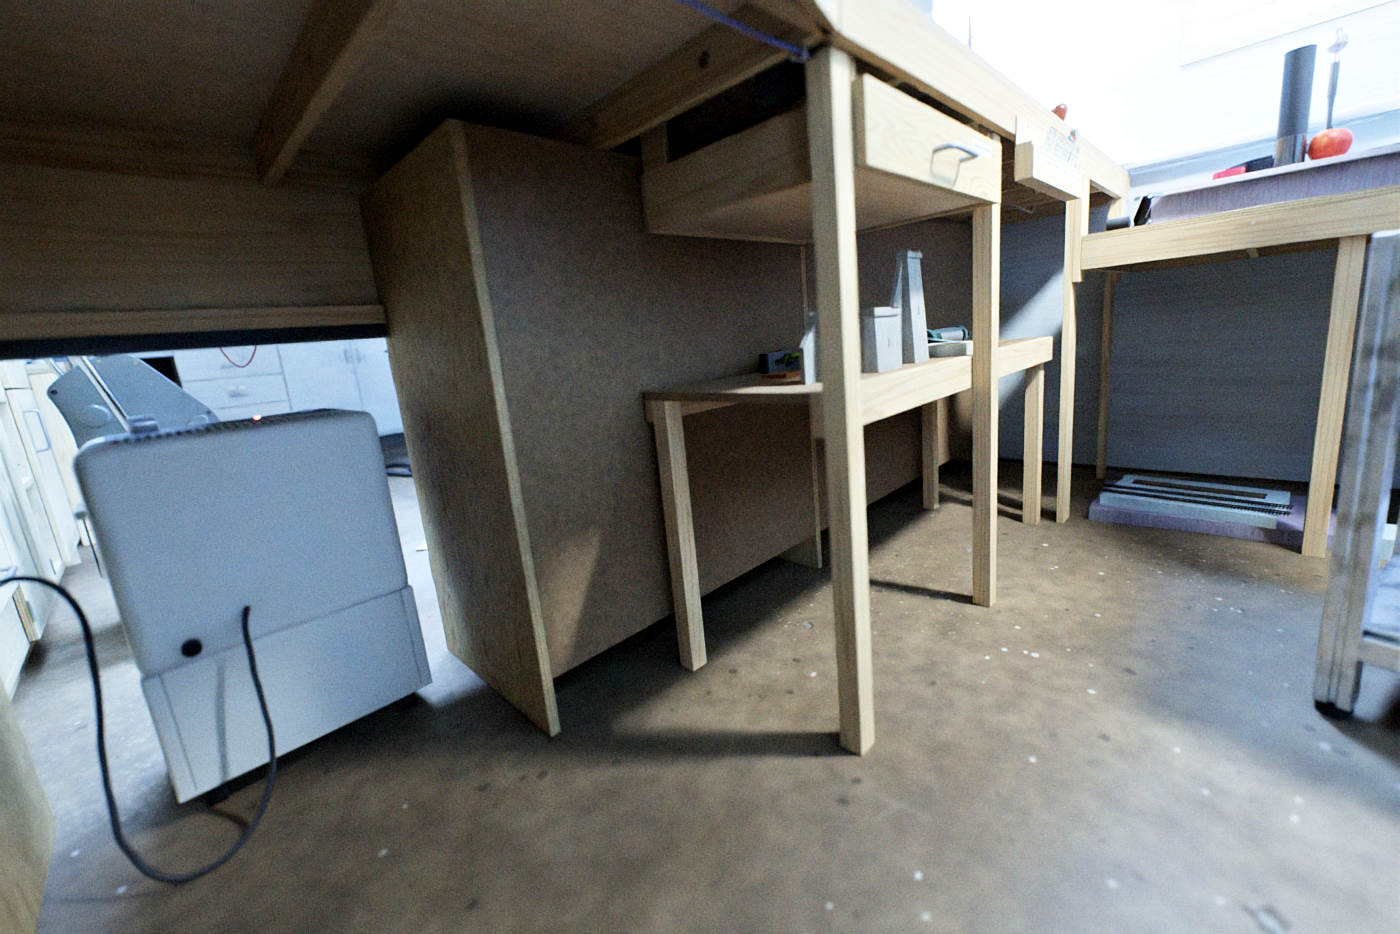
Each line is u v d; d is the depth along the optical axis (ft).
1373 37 4.995
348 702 3.164
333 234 3.455
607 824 2.525
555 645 3.105
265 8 2.021
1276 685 3.003
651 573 3.573
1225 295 5.994
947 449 6.888
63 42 2.107
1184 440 6.477
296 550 2.939
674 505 3.410
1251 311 5.881
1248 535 4.758
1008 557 4.848
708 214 2.993
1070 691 3.106
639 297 3.347
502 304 2.751
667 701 3.345
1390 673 3.013
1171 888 2.029
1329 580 2.666
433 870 2.378
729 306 3.913
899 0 2.383
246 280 3.177
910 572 4.737
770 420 4.335
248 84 2.531
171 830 2.723
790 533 4.635
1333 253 5.411
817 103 2.252
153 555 2.555
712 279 3.774
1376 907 1.907
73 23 2.005
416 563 6.049
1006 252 7.355
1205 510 4.938
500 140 2.686
